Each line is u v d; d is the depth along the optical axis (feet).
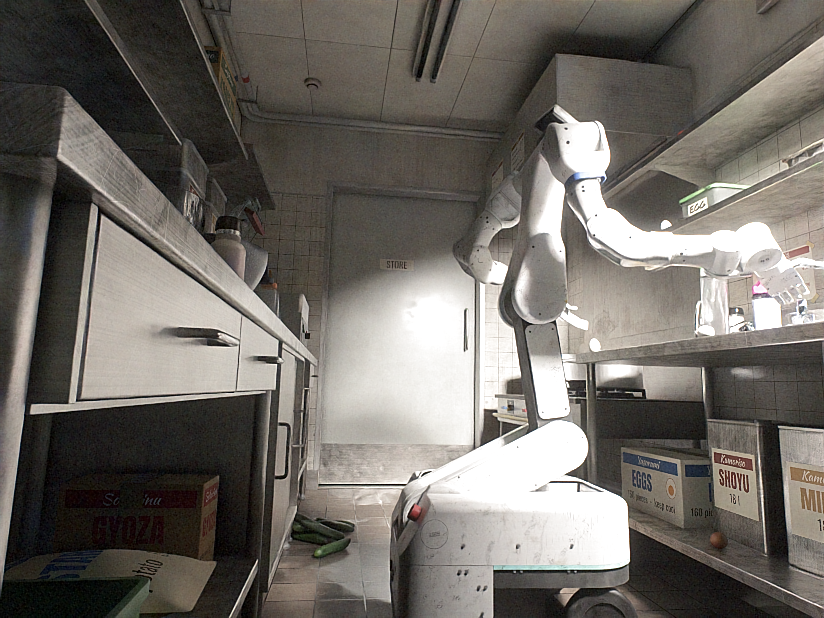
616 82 8.046
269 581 4.541
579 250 11.966
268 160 12.031
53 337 1.088
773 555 4.664
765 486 4.748
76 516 3.737
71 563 3.042
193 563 3.458
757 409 6.660
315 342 11.580
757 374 6.684
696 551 4.846
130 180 1.225
